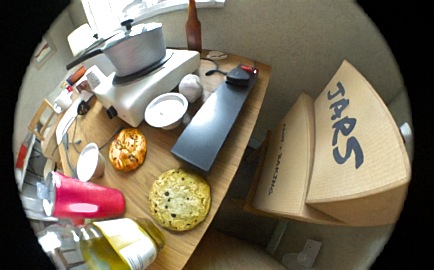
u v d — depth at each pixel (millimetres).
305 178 174
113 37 214
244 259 349
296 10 145
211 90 266
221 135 174
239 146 200
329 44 170
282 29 236
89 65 222
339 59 182
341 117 126
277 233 623
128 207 144
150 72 201
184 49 420
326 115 181
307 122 231
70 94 330
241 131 214
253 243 646
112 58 140
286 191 222
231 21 292
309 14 129
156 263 103
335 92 155
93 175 138
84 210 62
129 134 181
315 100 256
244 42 357
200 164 154
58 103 211
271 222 719
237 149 197
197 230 137
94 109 253
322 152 161
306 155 199
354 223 83
